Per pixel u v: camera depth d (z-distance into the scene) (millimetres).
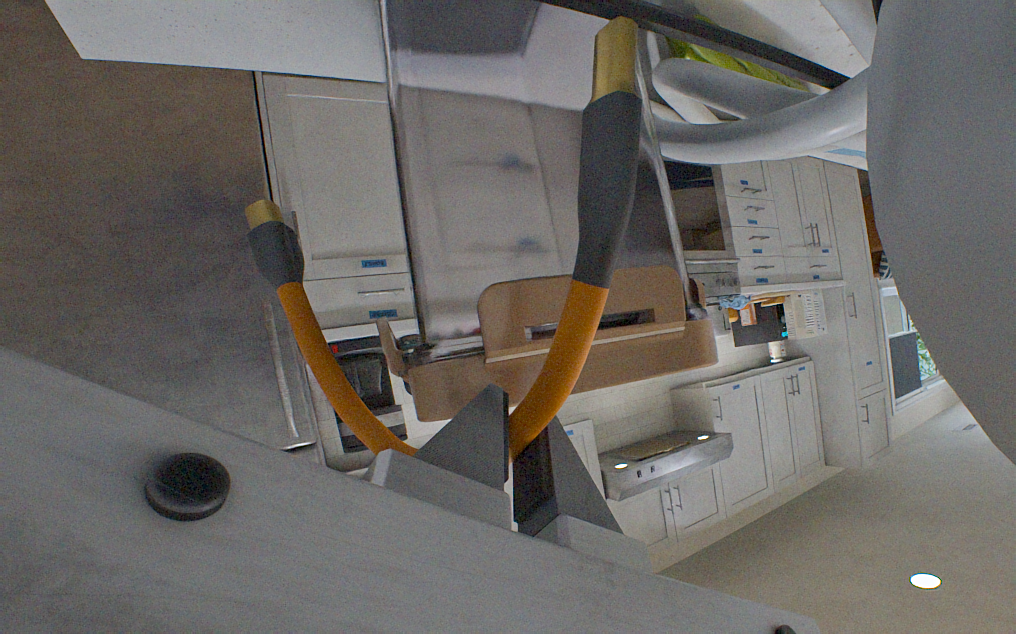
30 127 802
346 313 1301
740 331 2948
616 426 2558
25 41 787
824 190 2707
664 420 2749
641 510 2255
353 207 1315
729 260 2036
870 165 124
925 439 4240
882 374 3065
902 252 116
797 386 2908
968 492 2895
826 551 2561
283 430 1084
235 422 1027
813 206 2645
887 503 3017
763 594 2265
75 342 856
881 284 4320
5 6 764
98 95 865
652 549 2281
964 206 99
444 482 71
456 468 78
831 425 3058
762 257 2344
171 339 956
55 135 826
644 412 2667
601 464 2287
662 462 2149
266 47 200
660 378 2736
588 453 2084
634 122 78
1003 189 90
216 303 1005
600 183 80
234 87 1012
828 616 1974
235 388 1027
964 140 97
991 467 3218
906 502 2965
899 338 4608
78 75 843
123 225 901
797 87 299
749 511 3183
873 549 2464
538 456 99
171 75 939
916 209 111
